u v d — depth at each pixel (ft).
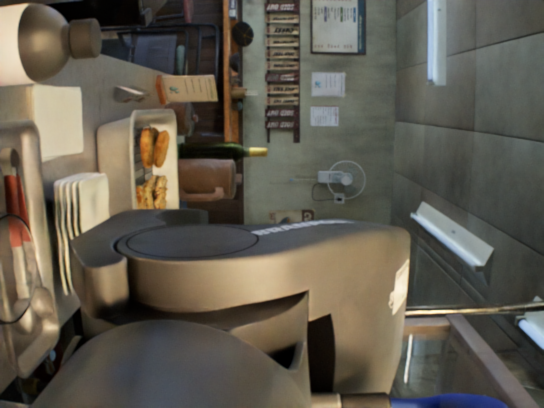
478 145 8.053
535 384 5.344
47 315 1.988
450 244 8.815
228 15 12.480
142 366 0.264
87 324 0.386
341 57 13.595
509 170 6.893
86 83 2.606
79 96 2.422
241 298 0.388
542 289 5.869
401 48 12.937
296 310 0.397
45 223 2.002
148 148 3.456
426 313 2.530
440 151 10.072
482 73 7.729
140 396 0.233
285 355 0.391
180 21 13.447
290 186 14.462
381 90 13.776
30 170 1.935
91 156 2.727
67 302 2.373
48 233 2.022
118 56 9.701
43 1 4.007
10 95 1.781
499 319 7.146
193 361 0.278
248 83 13.819
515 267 6.681
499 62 7.042
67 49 0.928
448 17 9.149
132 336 0.306
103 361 0.275
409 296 12.437
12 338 1.676
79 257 0.380
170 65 9.179
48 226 2.170
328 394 0.451
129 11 5.059
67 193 2.095
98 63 2.780
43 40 0.887
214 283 0.379
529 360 5.902
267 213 14.658
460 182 8.946
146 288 0.384
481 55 7.714
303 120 14.024
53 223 2.225
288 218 14.669
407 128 12.649
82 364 0.282
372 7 13.245
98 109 2.819
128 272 0.395
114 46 9.776
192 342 0.301
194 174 4.518
